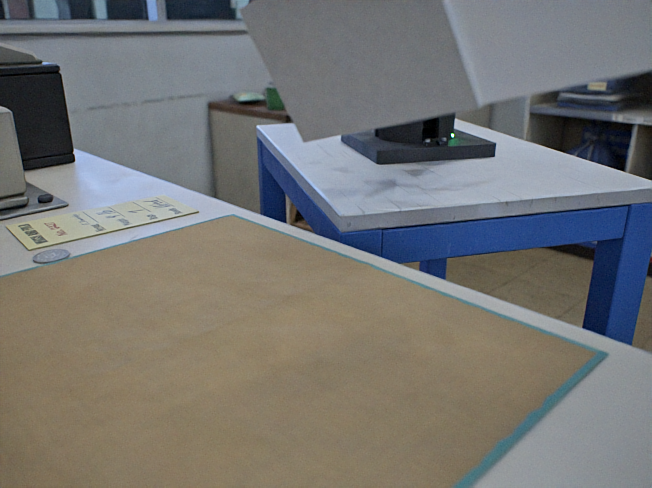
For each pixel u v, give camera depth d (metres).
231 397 0.251
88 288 0.356
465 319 0.316
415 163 0.610
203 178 2.733
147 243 0.428
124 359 0.279
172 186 0.585
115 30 2.250
